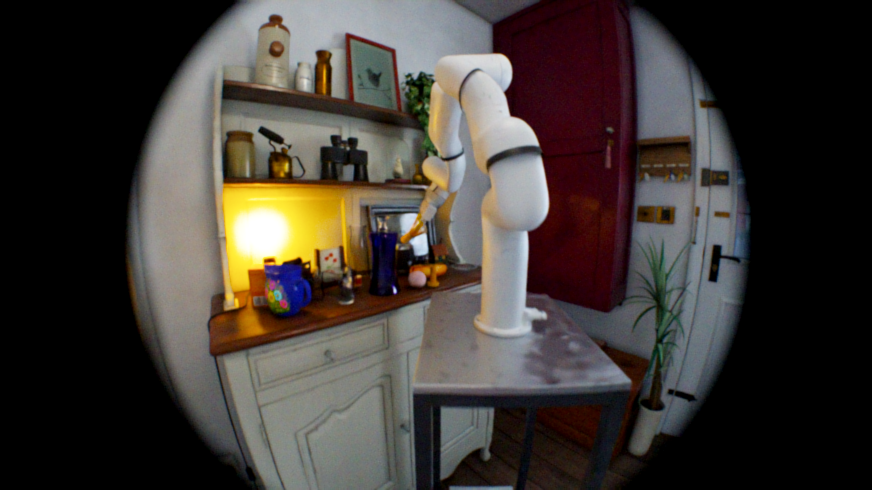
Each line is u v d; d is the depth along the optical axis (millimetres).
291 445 645
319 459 705
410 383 894
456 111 685
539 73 1405
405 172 1257
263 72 744
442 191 944
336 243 1082
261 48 733
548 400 397
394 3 1144
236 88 703
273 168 806
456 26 1396
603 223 1238
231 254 839
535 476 1172
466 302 742
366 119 1097
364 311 742
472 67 493
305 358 655
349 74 989
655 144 1228
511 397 399
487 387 397
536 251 1535
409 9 1198
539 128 1447
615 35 1078
